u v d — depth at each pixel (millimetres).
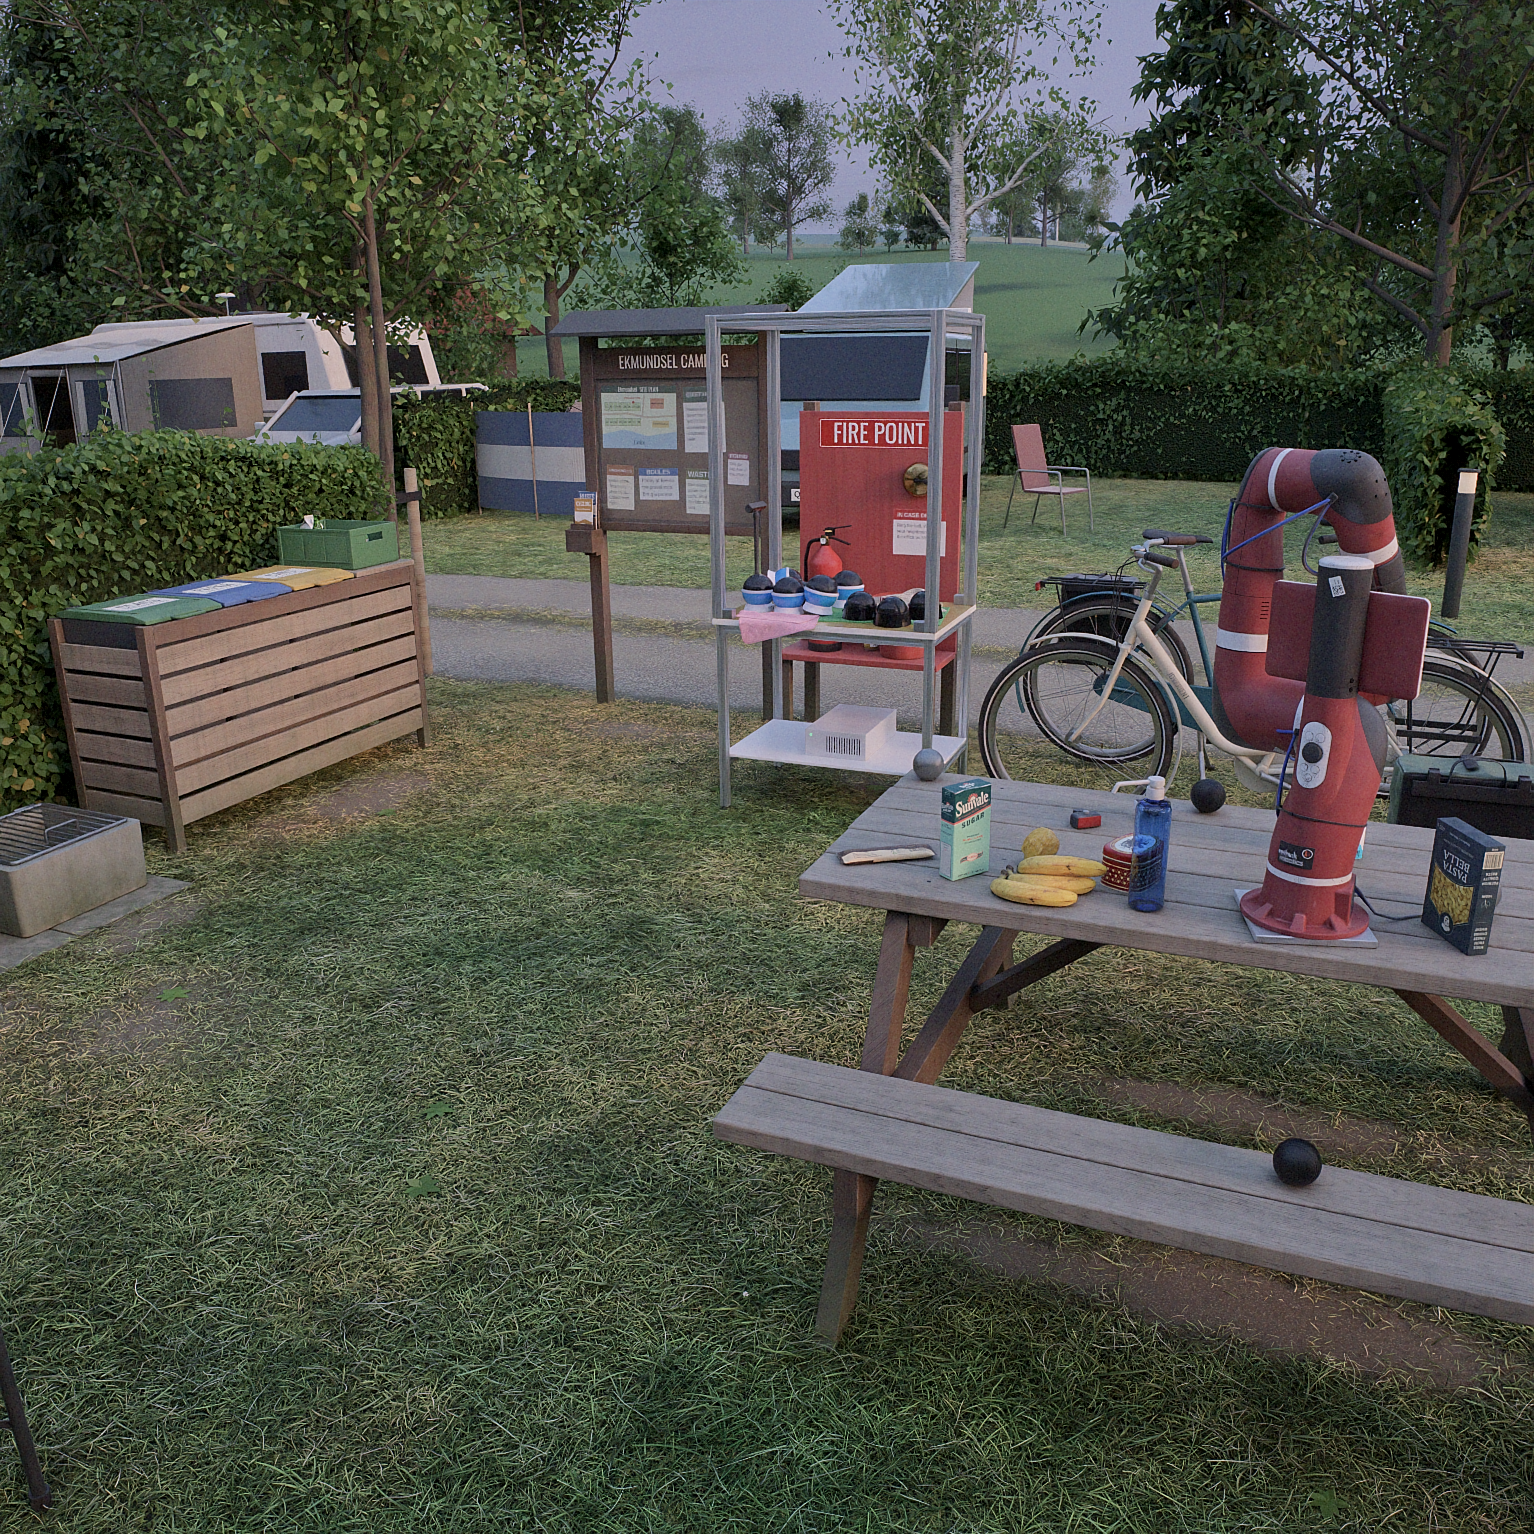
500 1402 2112
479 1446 1985
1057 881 2269
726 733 4841
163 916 4037
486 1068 3146
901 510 5611
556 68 20074
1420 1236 1817
